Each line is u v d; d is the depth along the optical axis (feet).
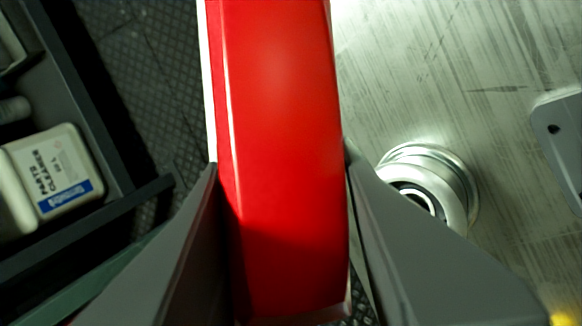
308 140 0.459
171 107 5.445
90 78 5.822
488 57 1.067
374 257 0.402
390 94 1.175
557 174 1.035
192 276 0.399
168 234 0.420
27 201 4.601
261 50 0.464
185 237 0.412
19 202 4.566
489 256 0.337
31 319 4.013
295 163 0.454
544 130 1.024
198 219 0.435
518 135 1.080
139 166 5.850
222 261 0.480
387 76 1.167
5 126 5.653
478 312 0.298
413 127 1.171
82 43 5.738
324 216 0.458
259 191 0.449
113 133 5.889
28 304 6.129
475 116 1.107
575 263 1.099
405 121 1.176
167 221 5.305
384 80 1.173
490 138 1.106
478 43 1.068
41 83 5.267
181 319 0.367
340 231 0.463
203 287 0.420
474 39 1.069
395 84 1.164
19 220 4.577
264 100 0.457
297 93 0.463
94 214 4.821
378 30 1.150
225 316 0.467
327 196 0.459
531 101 1.054
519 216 1.122
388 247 0.359
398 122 1.183
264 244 0.448
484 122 1.102
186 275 0.387
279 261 0.450
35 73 5.265
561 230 1.094
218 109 0.479
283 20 0.473
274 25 0.471
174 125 5.489
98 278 4.474
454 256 0.342
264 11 0.473
